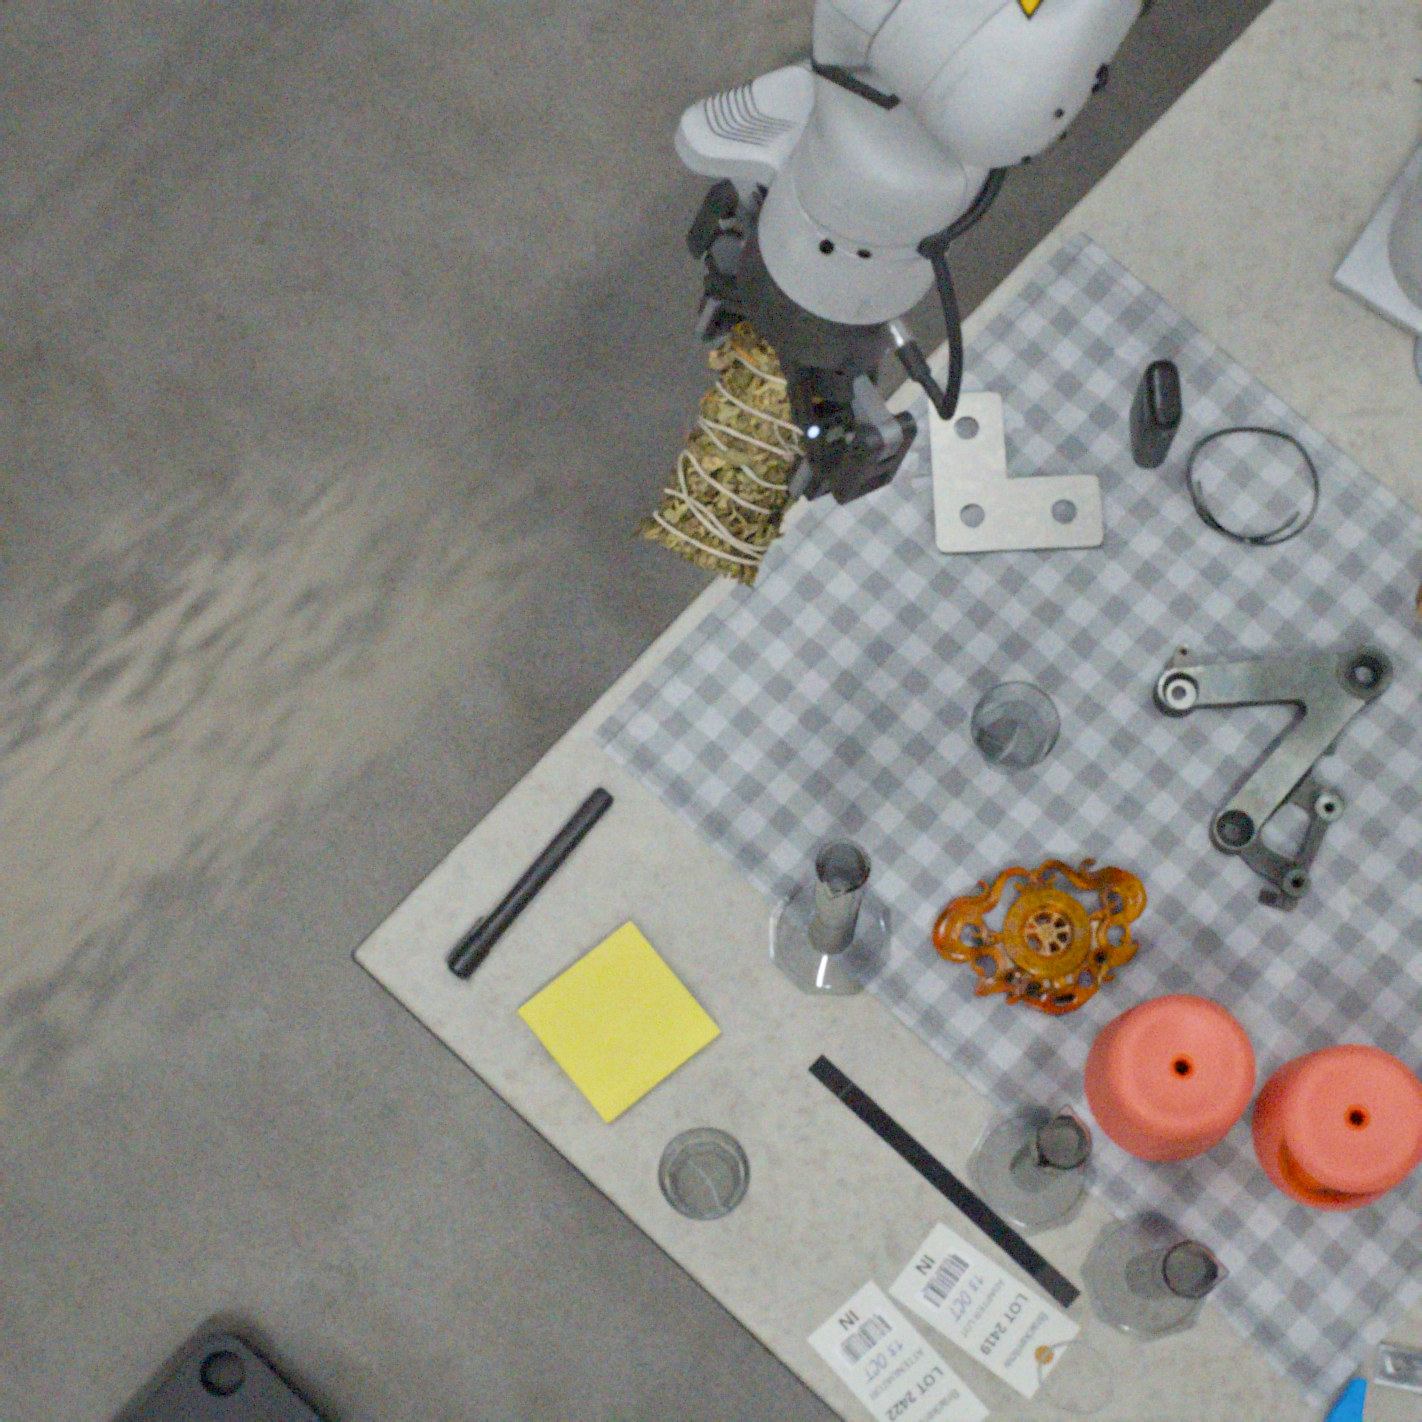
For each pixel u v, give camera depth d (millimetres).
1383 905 1721
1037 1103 1698
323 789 2656
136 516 2708
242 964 2625
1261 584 1759
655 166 2773
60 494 2712
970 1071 1701
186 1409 2497
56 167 2776
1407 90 1823
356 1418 2546
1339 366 1787
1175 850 1727
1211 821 1729
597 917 1722
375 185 2771
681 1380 2551
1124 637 1753
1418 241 1726
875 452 1346
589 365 2735
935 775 1737
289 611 2689
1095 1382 1668
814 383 1367
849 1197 1689
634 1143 1696
